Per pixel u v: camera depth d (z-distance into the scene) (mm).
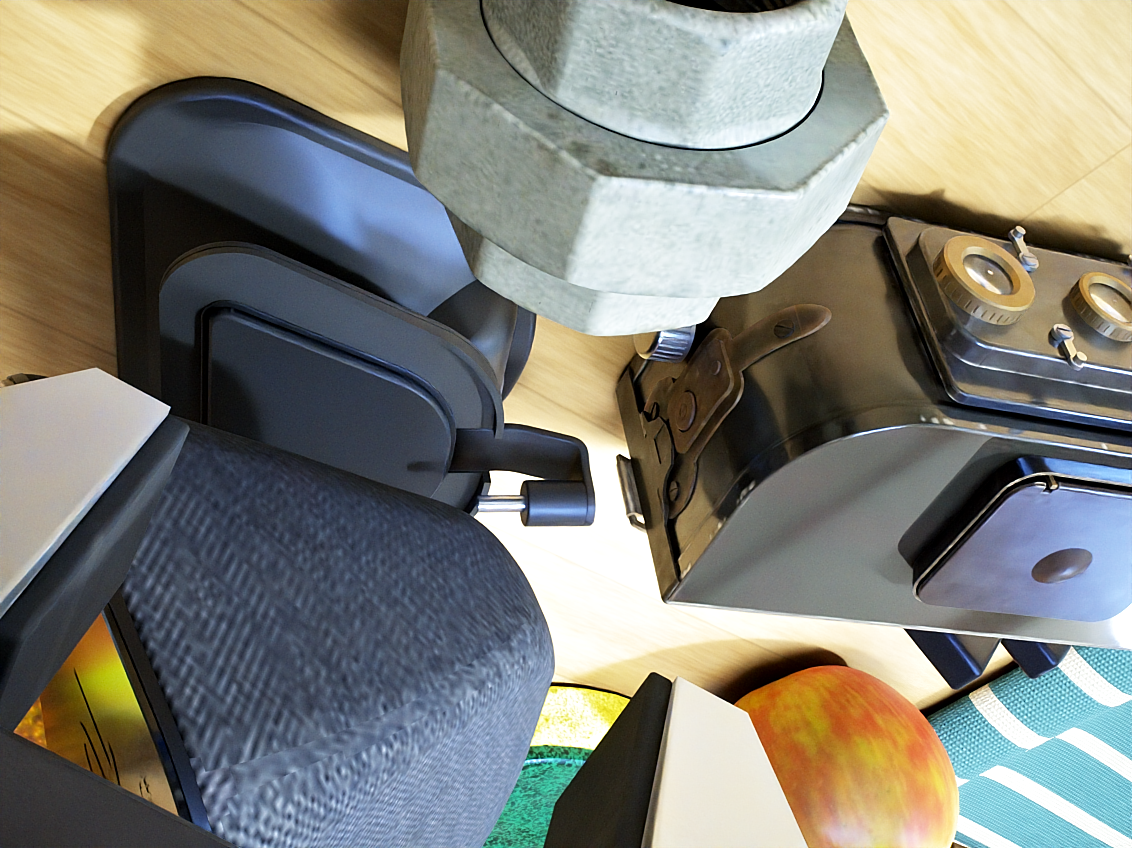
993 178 320
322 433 296
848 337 295
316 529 223
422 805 226
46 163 283
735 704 456
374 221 293
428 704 211
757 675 468
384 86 280
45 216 293
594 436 368
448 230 301
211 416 288
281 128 279
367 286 295
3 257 299
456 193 228
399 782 208
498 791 271
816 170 222
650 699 117
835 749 426
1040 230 334
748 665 463
